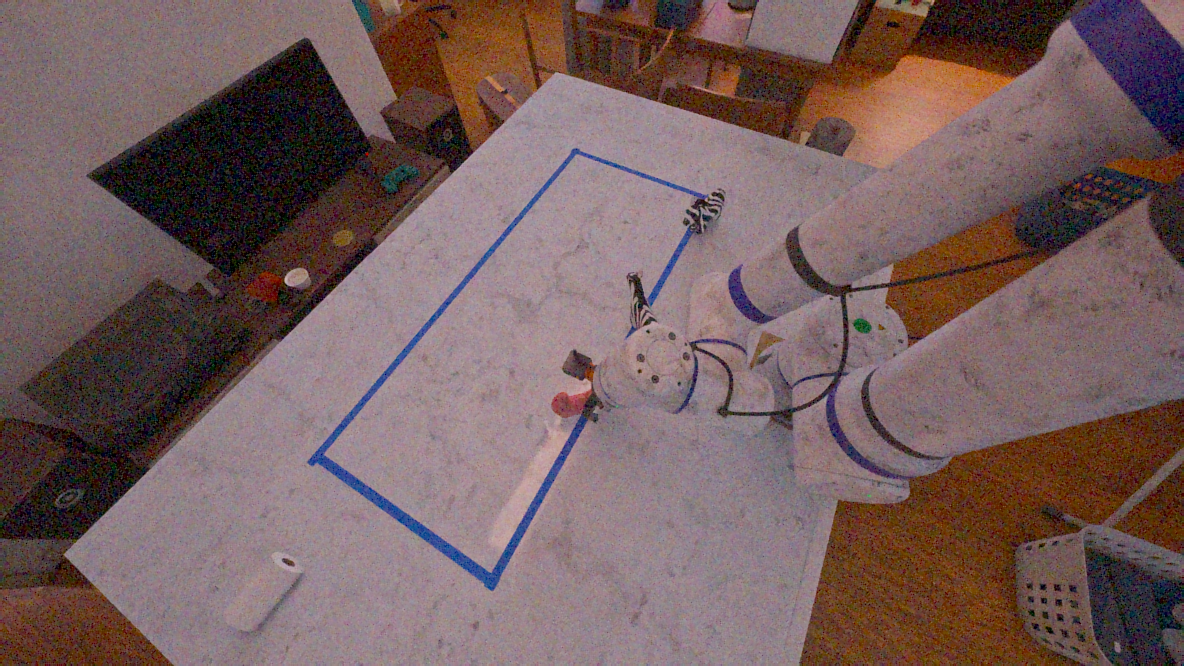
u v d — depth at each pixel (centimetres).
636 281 92.7
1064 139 30.7
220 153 122.1
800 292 52.0
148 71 119.4
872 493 61.0
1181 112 26.2
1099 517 146.9
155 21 116.9
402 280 111.4
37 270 115.1
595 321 103.9
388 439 90.1
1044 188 34.0
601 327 103.0
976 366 37.6
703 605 74.1
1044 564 130.1
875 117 261.2
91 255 123.6
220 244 131.4
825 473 60.9
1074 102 29.5
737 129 140.2
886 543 144.3
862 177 127.4
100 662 132.2
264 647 72.4
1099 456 157.2
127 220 127.8
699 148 135.7
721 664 70.0
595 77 197.2
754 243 115.3
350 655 71.6
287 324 145.9
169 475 87.3
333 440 90.2
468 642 72.2
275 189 139.9
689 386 56.4
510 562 78.1
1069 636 116.8
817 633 132.2
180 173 115.6
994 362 36.0
